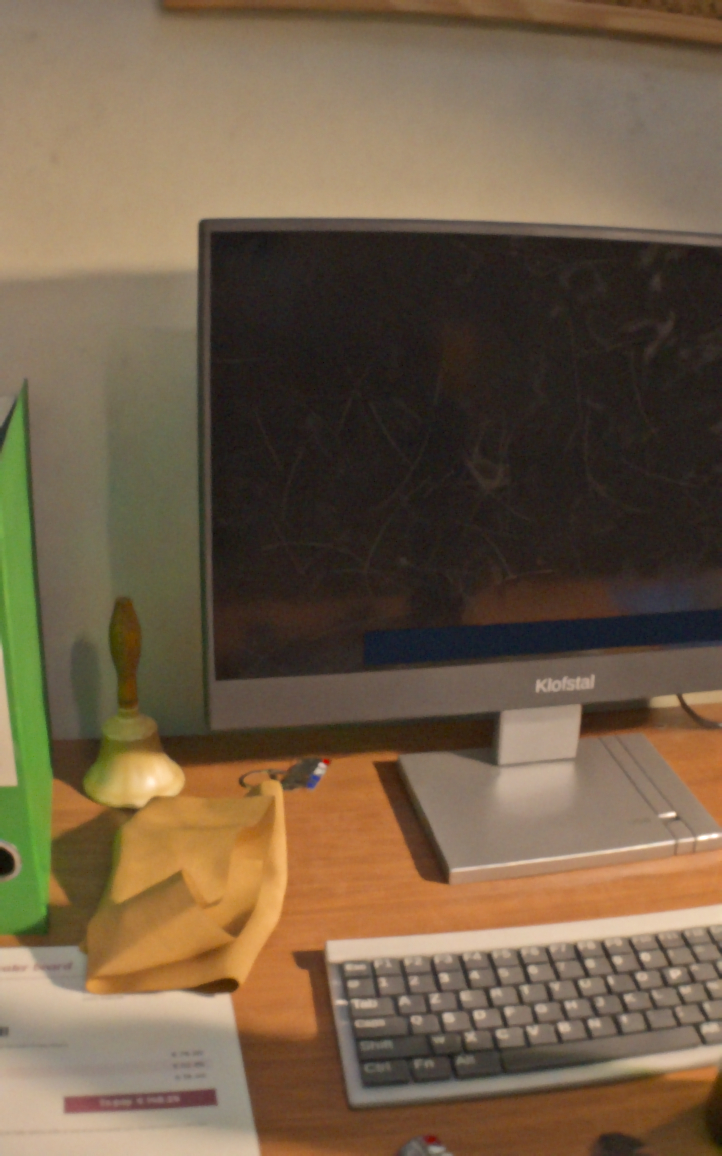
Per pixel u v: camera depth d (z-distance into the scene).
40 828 0.770
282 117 0.874
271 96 0.867
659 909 0.794
